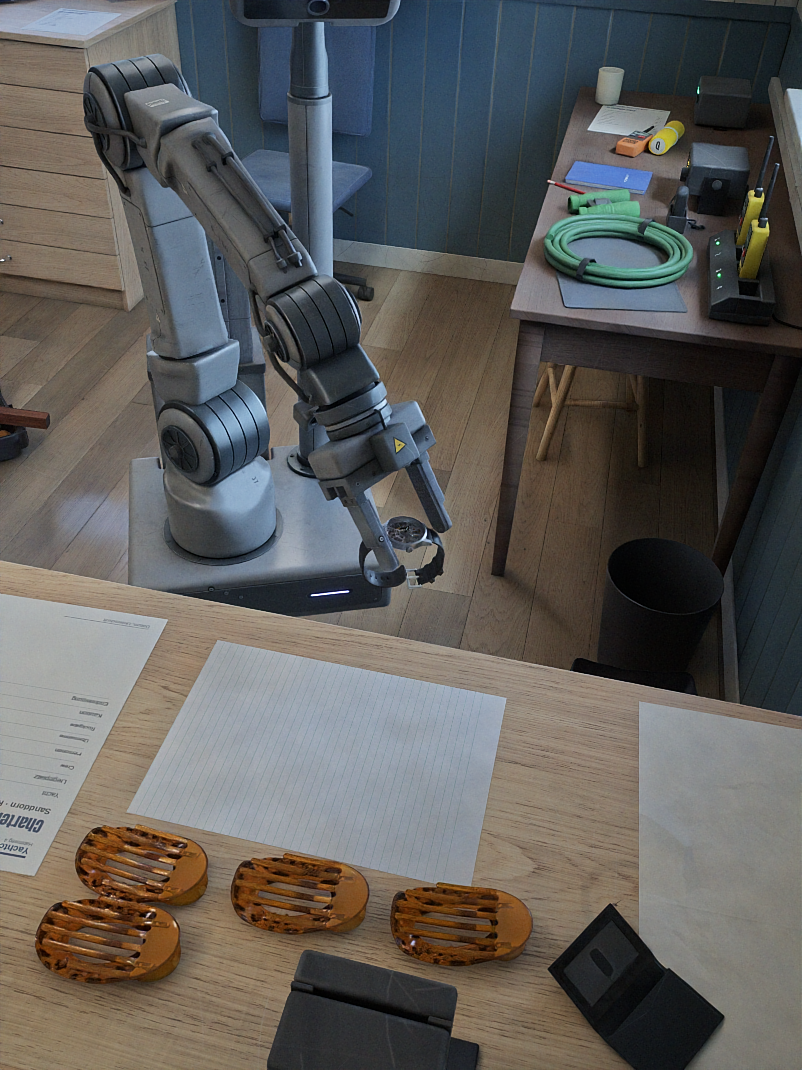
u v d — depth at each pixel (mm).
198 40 3543
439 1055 460
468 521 2673
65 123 3122
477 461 2895
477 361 3356
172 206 1047
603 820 837
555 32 3260
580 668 1946
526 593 2456
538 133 3469
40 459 2819
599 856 810
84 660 955
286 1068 454
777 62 3169
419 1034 467
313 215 1207
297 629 1000
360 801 842
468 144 3547
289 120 1148
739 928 766
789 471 2013
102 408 3039
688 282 2124
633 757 890
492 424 3053
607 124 2961
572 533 2648
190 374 1149
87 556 2502
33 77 3053
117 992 710
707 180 2380
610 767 881
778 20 3091
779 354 1928
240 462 1230
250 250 861
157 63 986
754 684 1983
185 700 922
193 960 730
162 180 961
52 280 3542
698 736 912
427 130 3550
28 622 992
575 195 2384
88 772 855
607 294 2056
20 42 2994
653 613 2022
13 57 3029
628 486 2824
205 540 1272
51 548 2521
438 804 843
